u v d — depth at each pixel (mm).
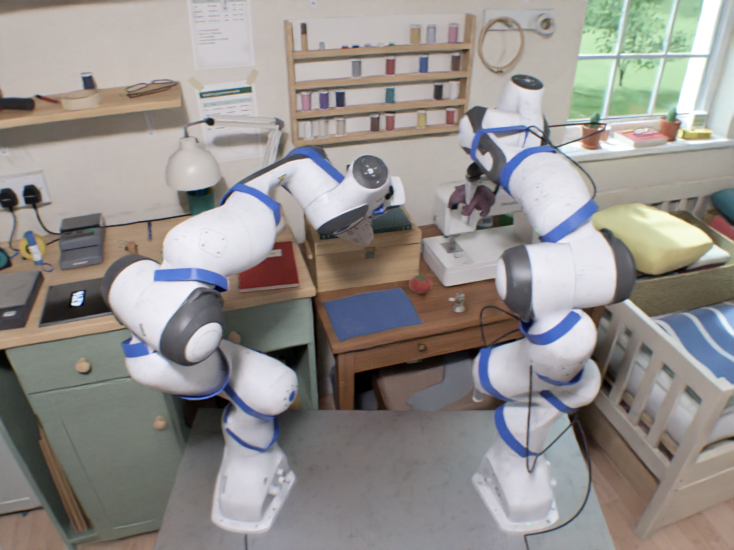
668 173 2232
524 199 904
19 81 1381
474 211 1580
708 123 2293
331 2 1512
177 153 1366
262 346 1443
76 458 1457
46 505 1550
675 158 2199
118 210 1651
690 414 1540
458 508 1247
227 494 1195
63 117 1285
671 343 1521
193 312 782
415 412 1493
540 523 1200
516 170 947
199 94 1542
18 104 1262
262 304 1359
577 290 828
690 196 2267
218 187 1708
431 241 1738
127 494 1594
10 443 1394
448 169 1915
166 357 798
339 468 1340
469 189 1365
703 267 1993
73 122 1479
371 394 2026
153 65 1465
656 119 2234
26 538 1731
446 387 1708
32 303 1295
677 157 2200
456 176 1940
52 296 1326
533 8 1687
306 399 1726
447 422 1463
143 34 1415
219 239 826
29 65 1368
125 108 1319
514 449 1183
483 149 1029
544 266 832
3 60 1342
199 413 1484
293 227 1860
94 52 1402
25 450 1469
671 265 1801
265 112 1626
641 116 2208
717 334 1734
